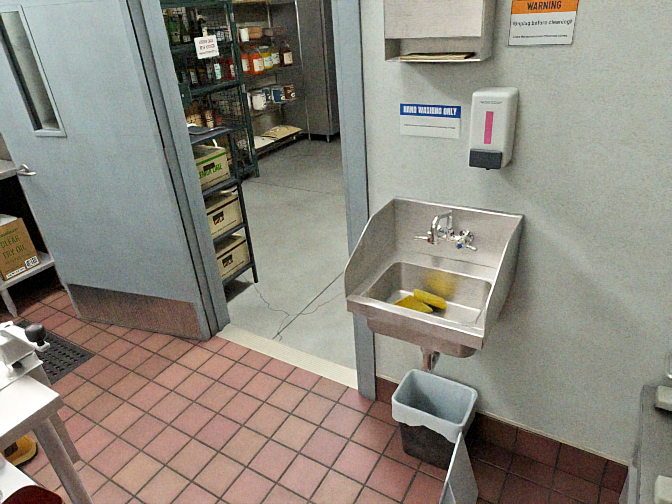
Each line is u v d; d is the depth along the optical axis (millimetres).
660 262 1310
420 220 1621
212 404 2258
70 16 1955
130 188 2304
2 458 1718
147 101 2053
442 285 1596
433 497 1766
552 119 1290
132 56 1950
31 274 3064
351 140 1632
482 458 1897
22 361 1196
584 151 1284
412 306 1541
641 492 1165
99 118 2160
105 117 2146
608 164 1268
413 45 1390
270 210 4324
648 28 1098
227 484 1874
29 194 2566
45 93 2503
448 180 1529
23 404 1097
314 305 2930
